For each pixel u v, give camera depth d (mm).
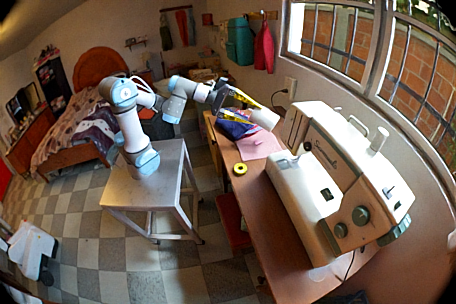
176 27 2226
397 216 134
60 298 390
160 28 2089
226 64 1895
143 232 823
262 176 552
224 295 758
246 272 873
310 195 401
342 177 256
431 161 182
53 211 1055
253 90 1312
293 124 381
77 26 1387
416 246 172
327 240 303
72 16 1165
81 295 536
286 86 788
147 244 1003
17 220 723
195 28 2336
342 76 473
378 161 216
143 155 457
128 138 418
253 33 955
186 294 755
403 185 169
